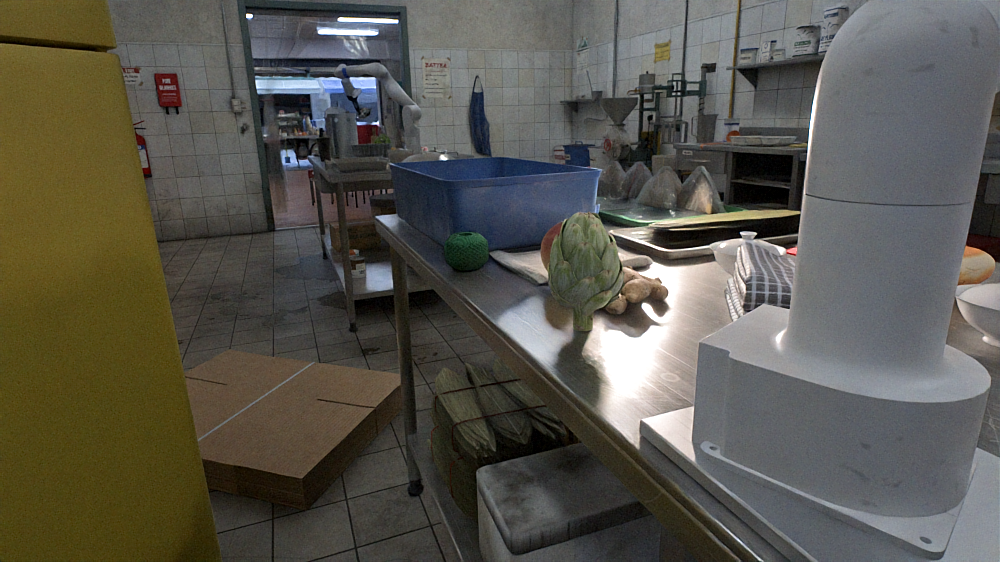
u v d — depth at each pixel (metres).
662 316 0.651
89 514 0.837
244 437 1.714
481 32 5.919
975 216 2.836
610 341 0.584
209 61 5.062
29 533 0.767
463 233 0.887
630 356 0.546
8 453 0.738
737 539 0.309
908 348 0.294
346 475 1.682
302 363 2.234
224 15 5.005
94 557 0.848
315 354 2.573
